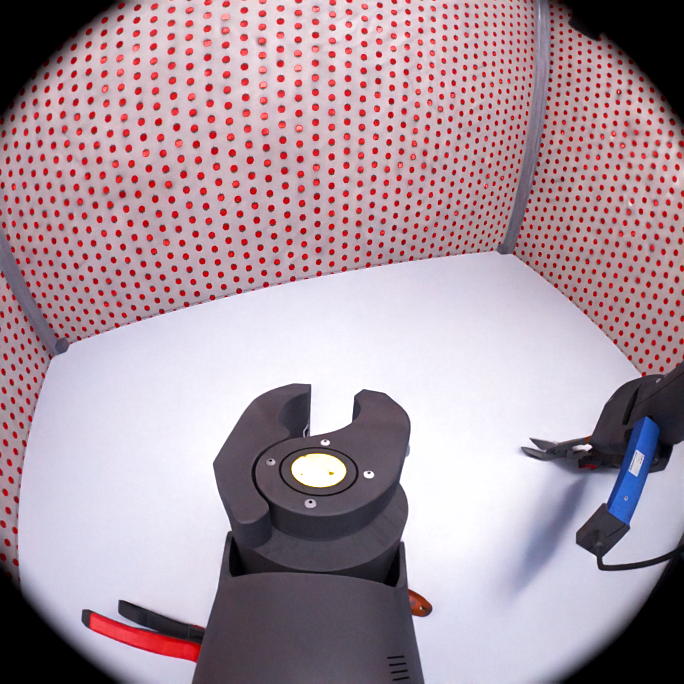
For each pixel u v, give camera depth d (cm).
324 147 48.1
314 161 49.5
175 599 21.3
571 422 39.2
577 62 29.3
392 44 34.9
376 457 10.2
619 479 13.6
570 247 60.8
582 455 31.8
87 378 44.6
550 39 30.7
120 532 26.1
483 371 48.0
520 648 15.5
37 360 41.6
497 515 30.2
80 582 18.2
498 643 17.0
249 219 53.1
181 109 33.5
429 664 16.7
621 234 43.8
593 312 58.7
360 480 8.9
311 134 45.5
